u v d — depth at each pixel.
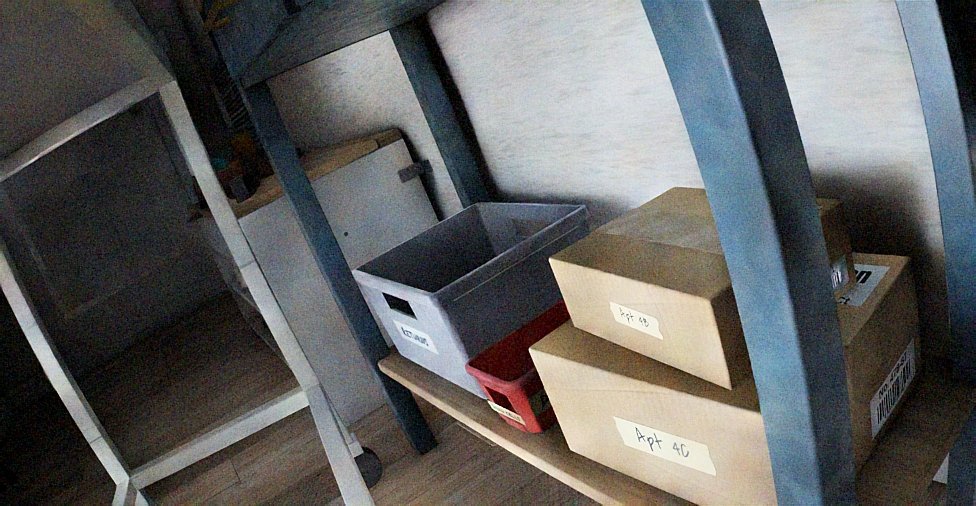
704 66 0.238
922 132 0.447
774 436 0.303
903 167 0.479
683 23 0.235
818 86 0.519
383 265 0.974
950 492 0.492
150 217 2.759
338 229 1.220
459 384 0.818
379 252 1.263
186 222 2.844
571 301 0.564
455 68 1.016
